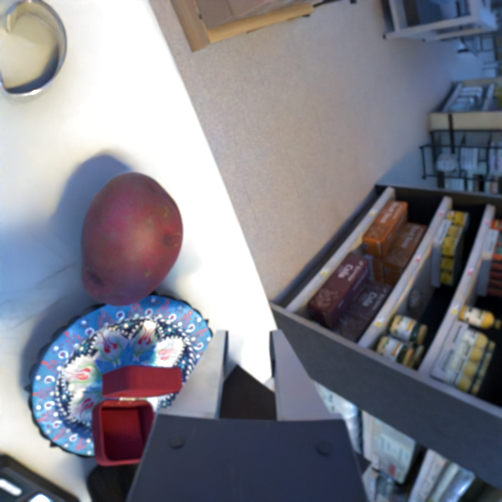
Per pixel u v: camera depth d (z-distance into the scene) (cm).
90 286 17.9
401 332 104.4
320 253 164.6
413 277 121.1
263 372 35.5
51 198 20.9
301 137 145.0
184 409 13.8
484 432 61.4
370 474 175.1
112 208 17.2
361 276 141.5
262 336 34.3
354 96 169.3
